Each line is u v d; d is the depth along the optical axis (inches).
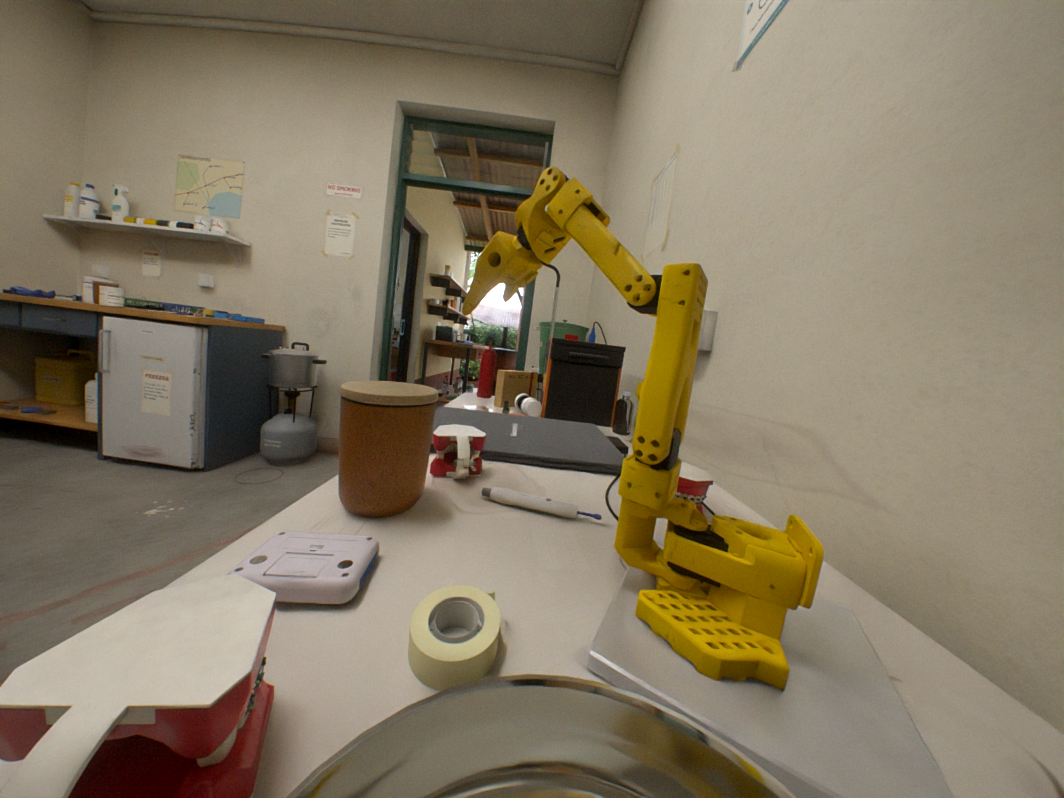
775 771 5.31
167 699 3.72
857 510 12.94
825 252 16.00
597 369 34.48
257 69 79.72
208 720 3.77
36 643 28.49
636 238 49.83
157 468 65.30
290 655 6.67
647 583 9.77
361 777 4.30
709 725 5.89
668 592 8.60
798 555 7.43
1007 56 9.41
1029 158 8.85
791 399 17.13
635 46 65.83
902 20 12.87
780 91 20.45
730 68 27.04
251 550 9.61
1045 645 7.48
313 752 5.11
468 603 7.90
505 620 8.39
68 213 77.01
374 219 83.46
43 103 71.73
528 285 95.56
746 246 22.54
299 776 4.78
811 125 17.63
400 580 9.31
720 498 18.67
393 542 11.00
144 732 3.63
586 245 9.95
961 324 10.26
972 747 6.09
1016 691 7.82
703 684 6.67
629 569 10.36
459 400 39.96
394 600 8.55
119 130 80.42
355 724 5.61
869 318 13.44
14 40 65.20
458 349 163.32
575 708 5.54
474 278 12.67
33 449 64.51
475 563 10.50
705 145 30.34
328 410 87.63
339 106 80.87
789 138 19.29
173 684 3.89
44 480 54.51
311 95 80.52
